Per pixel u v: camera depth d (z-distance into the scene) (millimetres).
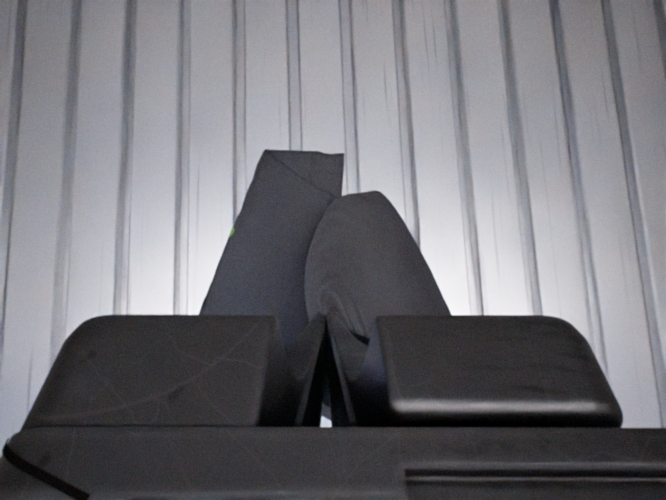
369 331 172
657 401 325
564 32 369
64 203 345
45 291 328
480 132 354
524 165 352
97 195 340
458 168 350
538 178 349
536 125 356
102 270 331
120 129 349
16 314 325
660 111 360
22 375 319
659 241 343
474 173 348
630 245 342
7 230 344
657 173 351
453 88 372
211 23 364
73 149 358
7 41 358
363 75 359
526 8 371
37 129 347
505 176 349
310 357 98
